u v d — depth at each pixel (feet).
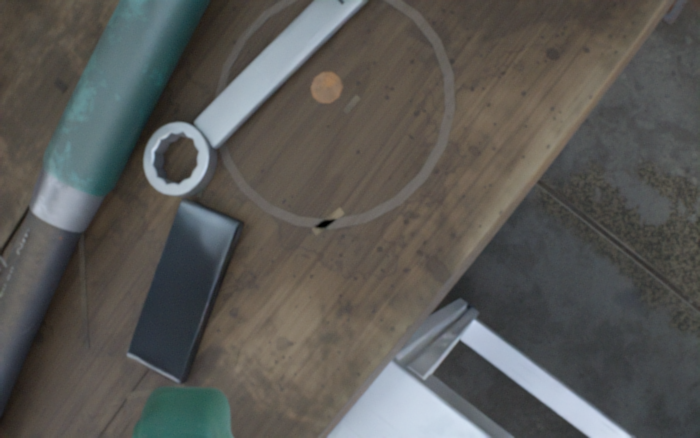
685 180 3.261
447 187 0.781
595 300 3.347
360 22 0.825
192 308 0.835
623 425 3.258
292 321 0.821
